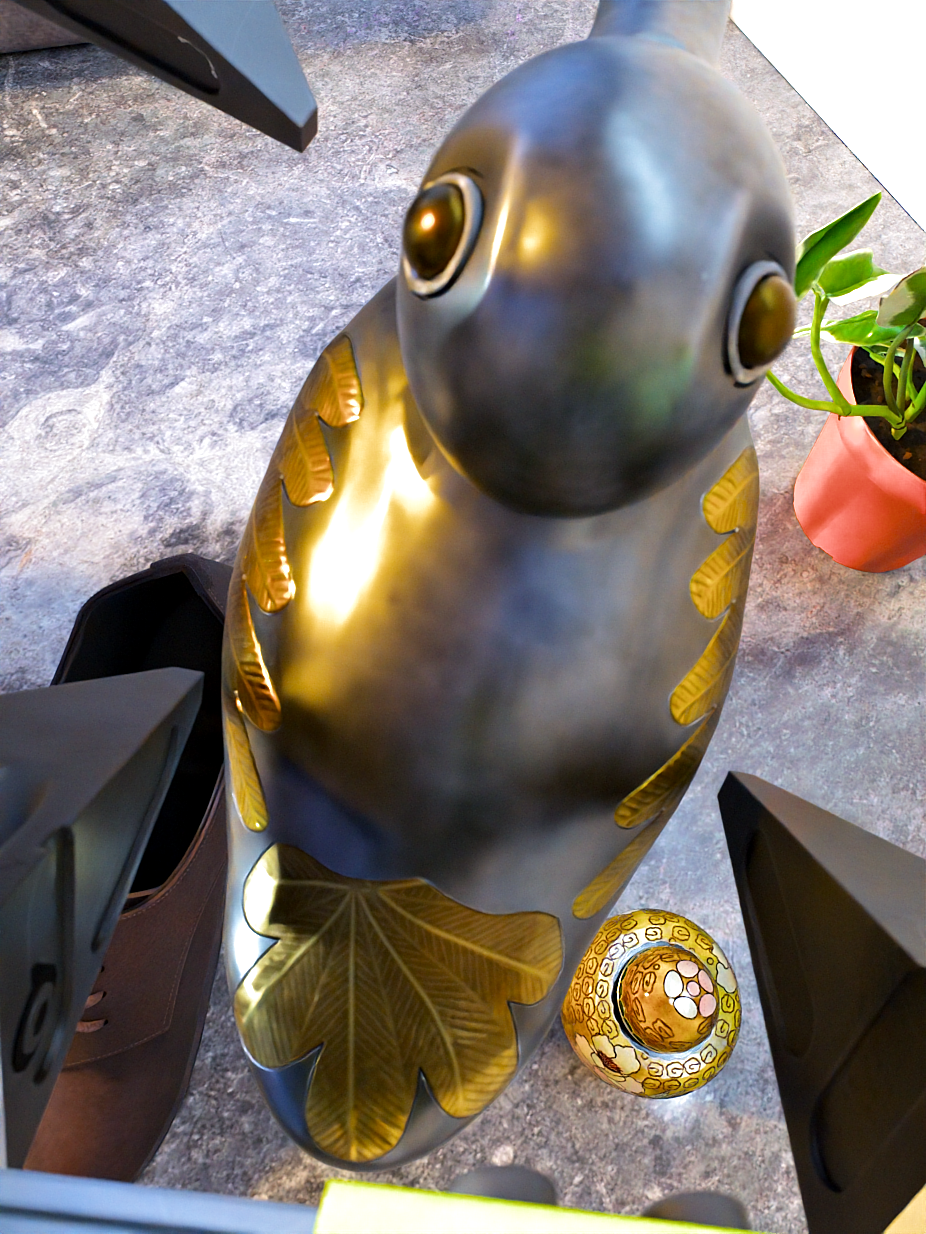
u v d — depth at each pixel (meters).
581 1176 0.336
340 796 0.108
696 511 0.112
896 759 0.419
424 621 0.103
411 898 0.106
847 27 0.553
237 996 0.110
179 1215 0.061
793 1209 0.340
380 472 0.108
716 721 0.124
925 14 0.509
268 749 0.114
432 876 0.106
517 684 0.103
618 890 0.125
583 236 0.063
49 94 0.523
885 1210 0.082
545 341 0.066
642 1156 0.341
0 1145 0.074
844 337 0.345
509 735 0.104
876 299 0.536
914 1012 0.084
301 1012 0.107
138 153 0.513
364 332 0.117
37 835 0.073
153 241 0.489
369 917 0.107
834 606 0.448
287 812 0.113
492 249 0.065
